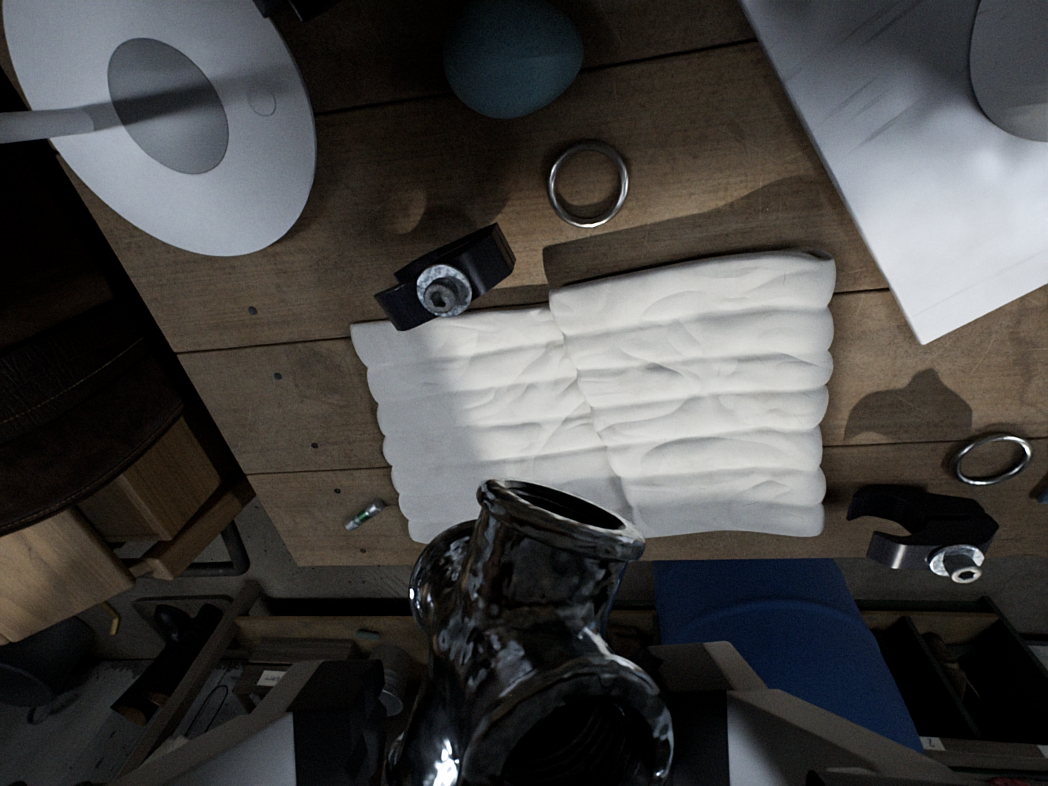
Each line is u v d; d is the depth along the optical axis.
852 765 0.060
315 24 0.320
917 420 0.435
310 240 0.398
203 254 0.413
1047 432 0.430
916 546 0.416
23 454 0.460
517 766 0.079
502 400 0.449
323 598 2.038
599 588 0.081
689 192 0.353
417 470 0.508
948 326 0.378
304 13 0.302
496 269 0.334
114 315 0.527
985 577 1.625
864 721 0.916
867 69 0.299
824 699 0.936
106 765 2.045
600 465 0.479
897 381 0.417
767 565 1.170
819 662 0.985
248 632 1.912
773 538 0.527
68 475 0.487
